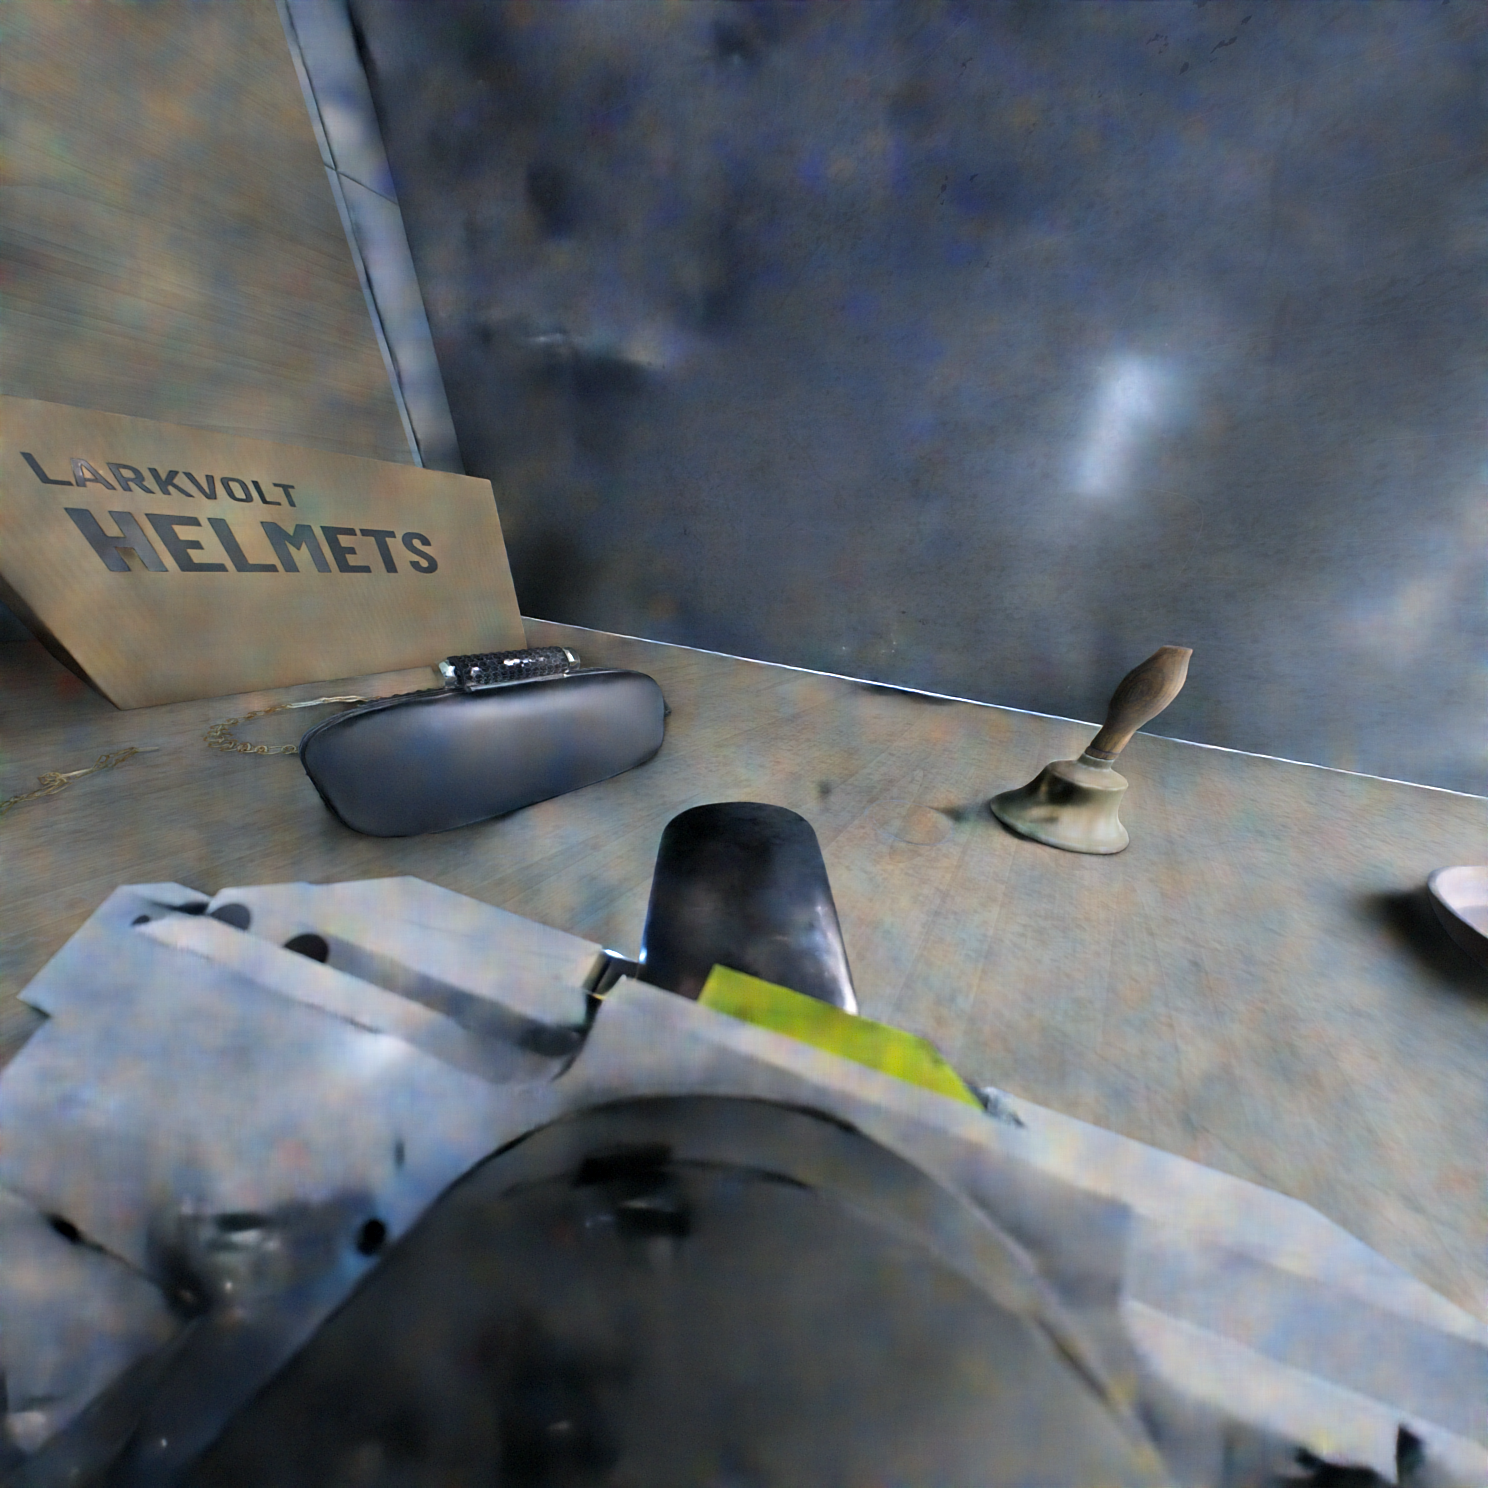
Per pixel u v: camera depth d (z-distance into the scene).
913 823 0.294
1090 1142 0.059
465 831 0.260
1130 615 0.454
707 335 0.557
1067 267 0.375
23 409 0.314
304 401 0.730
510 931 0.071
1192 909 0.230
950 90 0.366
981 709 0.549
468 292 0.731
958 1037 0.161
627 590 0.840
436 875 0.225
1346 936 0.218
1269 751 0.442
